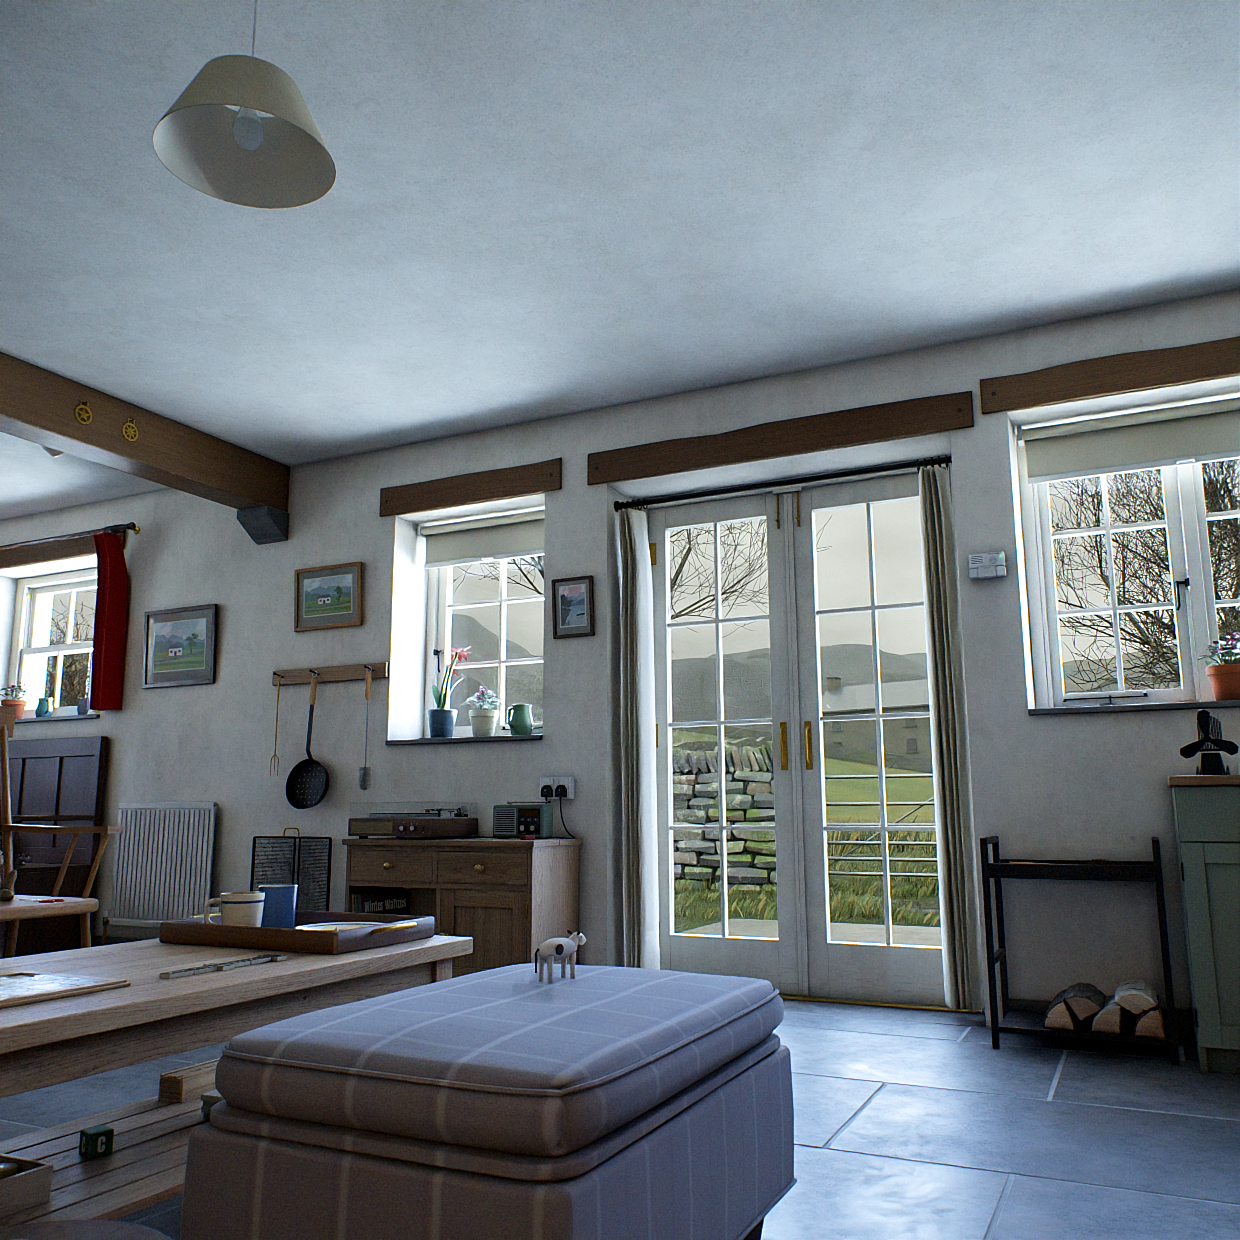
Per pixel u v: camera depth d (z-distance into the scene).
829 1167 2.142
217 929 2.086
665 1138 1.340
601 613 4.379
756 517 4.457
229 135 2.192
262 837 4.881
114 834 5.422
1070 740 3.525
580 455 4.545
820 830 4.126
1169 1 2.261
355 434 4.838
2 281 3.432
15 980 1.610
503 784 4.457
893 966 3.928
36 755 5.701
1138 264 3.354
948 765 3.759
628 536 4.427
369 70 2.461
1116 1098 2.642
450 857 4.068
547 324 3.751
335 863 4.777
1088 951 3.405
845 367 4.079
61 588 6.326
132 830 5.276
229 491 4.906
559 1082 1.170
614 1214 1.202
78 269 3.358
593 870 4.213
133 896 5.203
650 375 4.195
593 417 4.546
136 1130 1.879
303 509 5.200
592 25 2.323
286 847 4.916
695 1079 1.433
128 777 5.442
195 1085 2.082
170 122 2.056
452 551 4.996
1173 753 3.387
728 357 4.031
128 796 5.421
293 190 2.237
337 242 3.205
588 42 2.374
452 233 3.157
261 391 4.339
